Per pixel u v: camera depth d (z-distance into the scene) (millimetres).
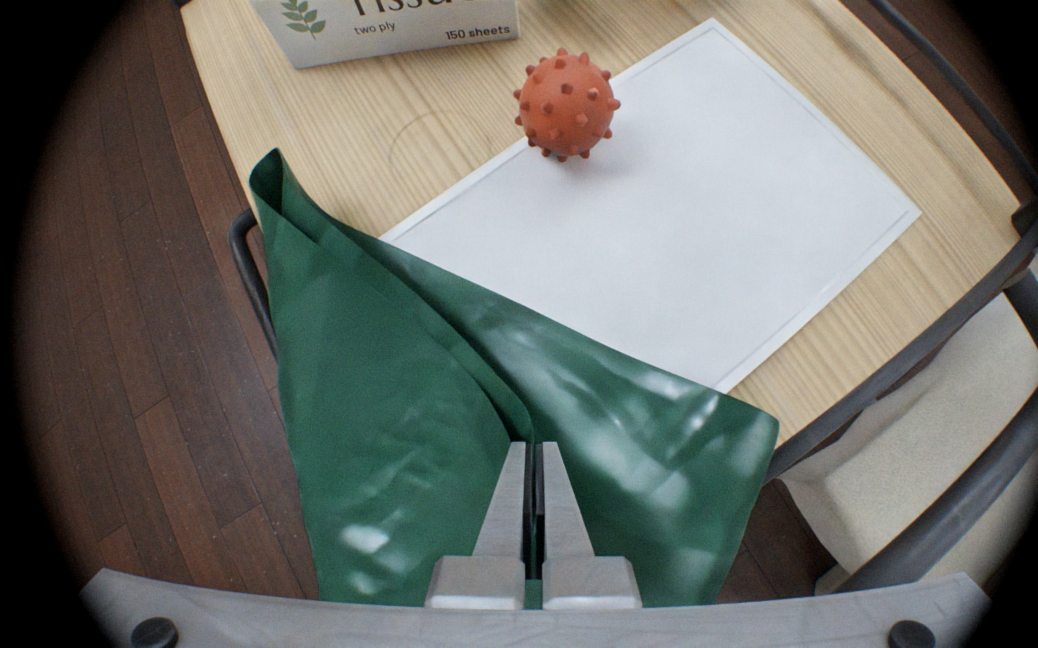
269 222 174
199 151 1201
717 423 135
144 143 1225
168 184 1180
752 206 209
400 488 170
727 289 200
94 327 1085
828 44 234
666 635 53
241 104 241
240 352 1047
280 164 196
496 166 220
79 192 1202
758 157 215
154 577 924
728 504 131
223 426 1005
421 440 169
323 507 175
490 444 153
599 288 202
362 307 170
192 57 1300
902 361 165
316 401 175
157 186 1181
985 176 210
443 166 223
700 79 228
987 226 203
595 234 209
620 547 137
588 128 187
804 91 226
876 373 166
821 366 191
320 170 227
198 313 1077
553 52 238
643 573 132
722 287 200
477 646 52
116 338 1074
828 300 196
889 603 55
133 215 1163
